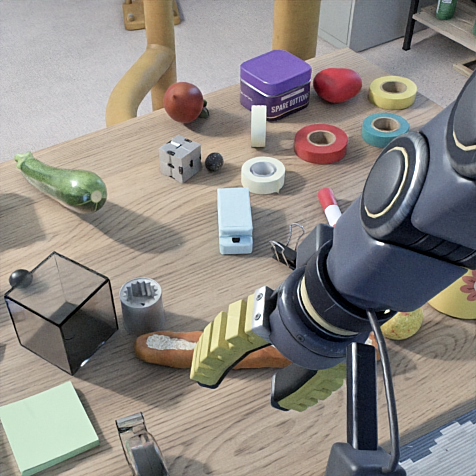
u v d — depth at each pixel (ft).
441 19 8.024
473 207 0.768
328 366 1.159
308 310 1.094
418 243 0.879
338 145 3.032
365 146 3.106
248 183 2.932
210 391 2.256
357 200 0.996
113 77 8.677
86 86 8.581
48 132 7.931
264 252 2.688
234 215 2.687
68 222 2.920
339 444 0.956
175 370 2.328
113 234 2.841
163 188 3.024
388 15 8.400
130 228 2.857
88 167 3.182
